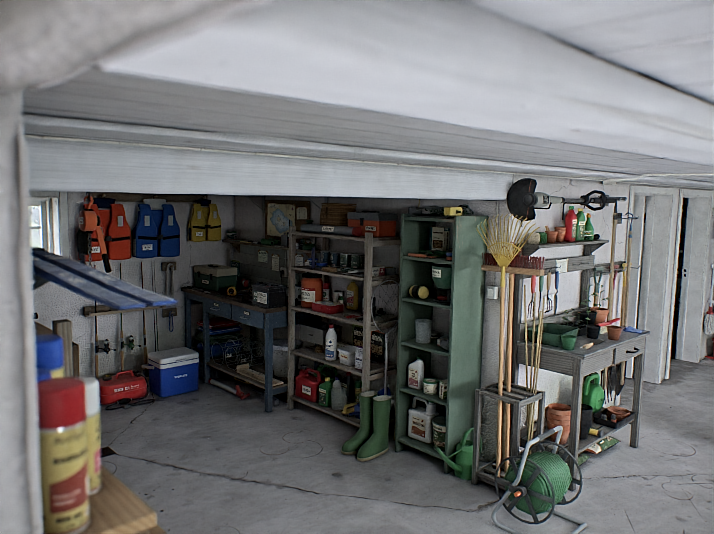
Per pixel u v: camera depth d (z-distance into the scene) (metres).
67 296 5.013
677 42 0.624
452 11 0.498
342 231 4.322
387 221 4.290
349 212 4.462
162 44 0.399
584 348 3.598
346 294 4.902
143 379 5.105
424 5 0.475
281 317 4.830
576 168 3.055
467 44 0.515
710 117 0.974
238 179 2.358
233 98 1.049
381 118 1.279
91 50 0.427
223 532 3.099
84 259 1.424
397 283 4.331
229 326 5.742
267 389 4.798
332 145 1.895
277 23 0.385
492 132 1.511
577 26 0.574
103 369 5.280
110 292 1.109
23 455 0.652
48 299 4.912
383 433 4.072
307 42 0.408
